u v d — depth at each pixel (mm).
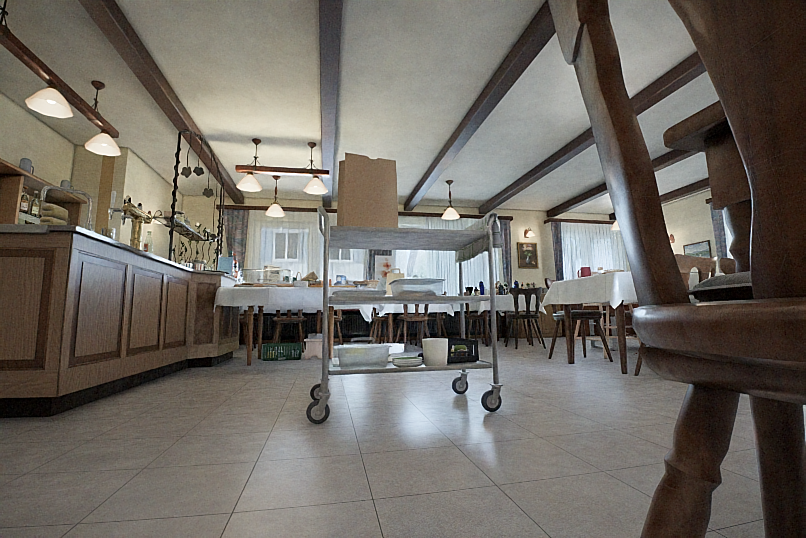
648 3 2691
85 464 1136
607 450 1222
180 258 6663
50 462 1144
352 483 1020
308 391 2331
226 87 3661
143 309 2514
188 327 3361
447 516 840
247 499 927
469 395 2148
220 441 1377
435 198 7306
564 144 5031
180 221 3217
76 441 1353
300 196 7052
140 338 2473
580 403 1888
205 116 4181
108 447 1296
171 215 3232
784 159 175
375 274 7075
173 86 3612
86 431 1480
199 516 842
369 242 2010
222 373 3124
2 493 922
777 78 172
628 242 329
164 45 3052
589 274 3217
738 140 195
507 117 4328
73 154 4720
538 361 3644
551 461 1146
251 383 2633
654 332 259
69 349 1758
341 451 1271
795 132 169
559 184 6594
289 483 1021
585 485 974
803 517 468
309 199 7241
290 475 1075
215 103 3932
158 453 1245
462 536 760
